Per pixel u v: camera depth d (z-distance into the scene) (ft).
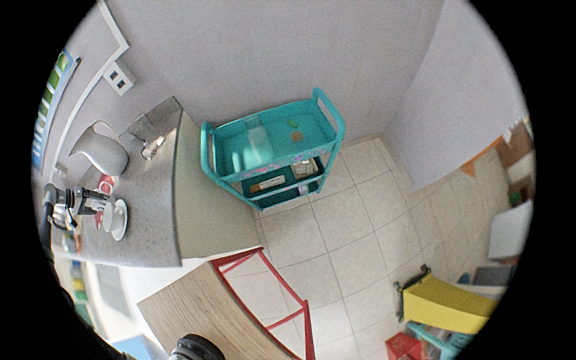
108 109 0.934
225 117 2.027
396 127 3.285
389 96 2.511
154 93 1.208
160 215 0.980
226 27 0.947
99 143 0.819
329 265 2.984
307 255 3.143
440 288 1.344
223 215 1.995
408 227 3.018
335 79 1.931
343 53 1.523
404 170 3.420
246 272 3.080
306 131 1.942
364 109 2.764
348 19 1.056
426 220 2.970
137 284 2.777
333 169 3.927
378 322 2.064
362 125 3.325
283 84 1.827
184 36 0.848
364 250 3.007
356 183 3.703
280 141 1.916
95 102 0.716
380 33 1.208
